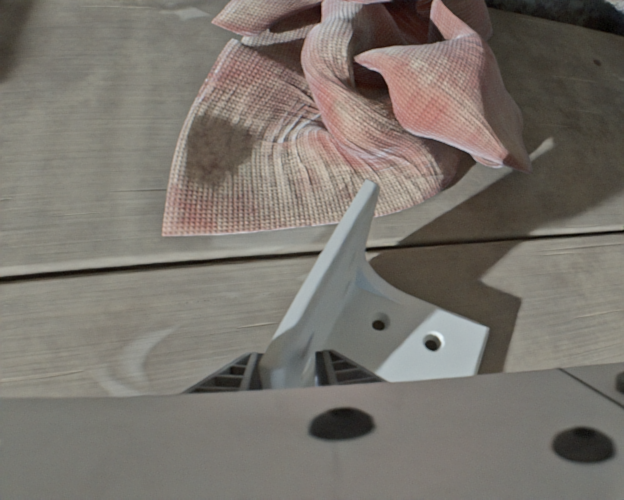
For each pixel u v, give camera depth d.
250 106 0.187
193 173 0.167
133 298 0.144
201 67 0.197
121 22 0.187
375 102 0.193
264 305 0.164
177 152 0.164
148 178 0.164
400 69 0.191
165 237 0.158
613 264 0.253
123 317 0.140
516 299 0.215
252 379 0.108
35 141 0.148
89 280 0.139
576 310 0.227
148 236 0.155
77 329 0.131
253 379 0.108
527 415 0.051
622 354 0.227
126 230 0.152
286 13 0.216
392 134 0.199
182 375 0.141
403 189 0.212
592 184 0.277
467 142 0.214
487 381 0.061
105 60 0.176
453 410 0.051
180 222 0.159
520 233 0.236
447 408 0.051
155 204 0.161
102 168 0.157
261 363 0.103
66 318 0.131
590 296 0.235
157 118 0.176
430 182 0.219
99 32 0.180
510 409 0.052
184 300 0.152
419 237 0.208
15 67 0.154
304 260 0.179
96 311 0.137
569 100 0.308
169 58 0.191
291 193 0.187
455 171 0.232
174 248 0.158
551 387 0.061
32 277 0.133
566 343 0.215
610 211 0.273
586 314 0.229
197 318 0.151
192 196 0.164
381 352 0.171
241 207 0.174
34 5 0.168
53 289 0.132
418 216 0.213
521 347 0.204
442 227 0.216
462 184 0.233
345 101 0.185
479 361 0.187
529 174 0.258
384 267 0.193
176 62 0.192
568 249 0.244
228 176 0.177
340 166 0.199
